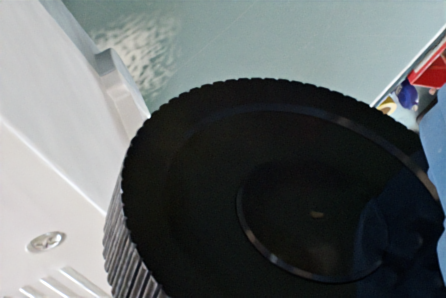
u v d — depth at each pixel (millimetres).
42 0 380
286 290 92
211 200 97
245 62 548
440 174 92
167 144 100
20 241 307
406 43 596
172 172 98
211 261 92
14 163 270
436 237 101
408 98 2158
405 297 95
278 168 101
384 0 548
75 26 425
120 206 94
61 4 417
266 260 94
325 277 94
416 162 107
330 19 544
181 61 525
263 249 94
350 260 96
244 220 96
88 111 364
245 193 98
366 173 105
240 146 103
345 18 549
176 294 88
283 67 567
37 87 304
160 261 90
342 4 537
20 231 302
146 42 500
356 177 104
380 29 572
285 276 93
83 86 377
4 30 298
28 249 315
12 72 283
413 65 2084
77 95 358
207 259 92
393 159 107
